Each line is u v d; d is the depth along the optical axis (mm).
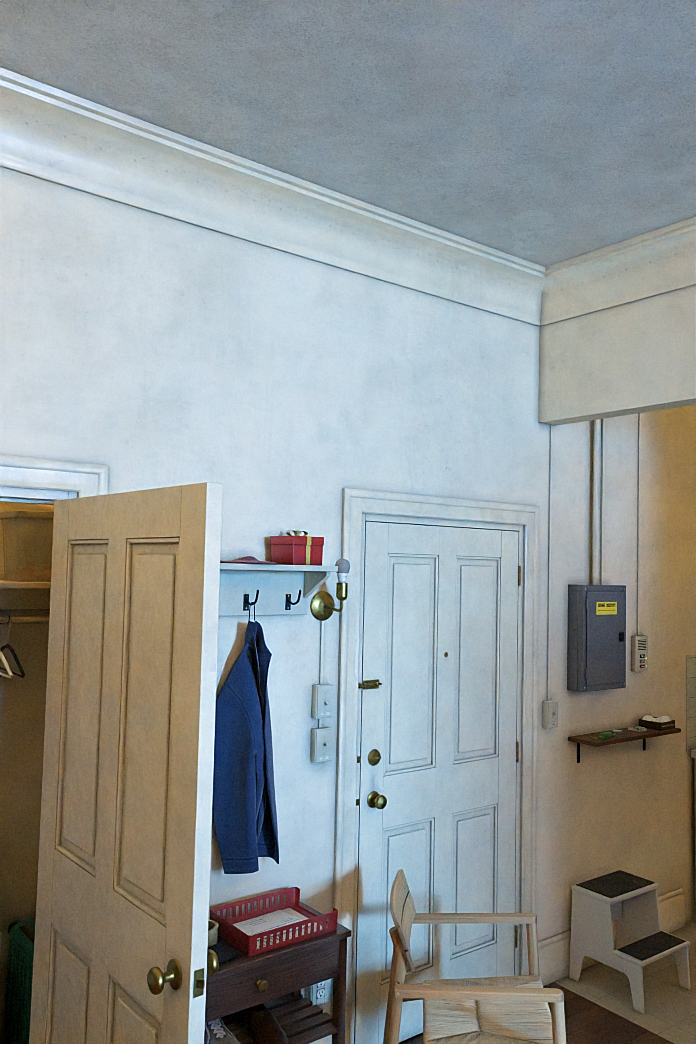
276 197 2992
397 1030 2573
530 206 3147
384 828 3341
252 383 3012
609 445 4293
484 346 3749
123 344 2720
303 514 3133
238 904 2879
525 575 3861
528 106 2480
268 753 2836
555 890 3955
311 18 2110
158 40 2214
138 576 2123
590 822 4126
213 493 1885
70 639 2449
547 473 3993
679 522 4665
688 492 4727
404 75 2338
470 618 3666
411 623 3456
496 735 3745
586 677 3977
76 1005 2271
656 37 2161
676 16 2081
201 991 1842
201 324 2893
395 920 2608
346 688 3221
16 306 2521
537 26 2123
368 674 3305
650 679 4463
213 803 2841
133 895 2068
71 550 2463
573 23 2110
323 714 3125
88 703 2315
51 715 2495
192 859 1845
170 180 2788
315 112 2535
